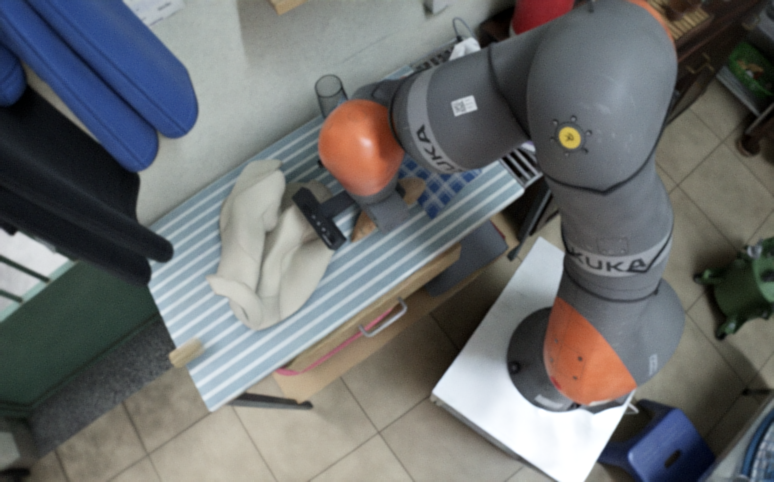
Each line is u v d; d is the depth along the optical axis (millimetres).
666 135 2022
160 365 1610
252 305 830
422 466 1482
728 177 1933
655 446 1263
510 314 1050
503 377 992
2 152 316
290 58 901
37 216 378
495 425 950
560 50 370
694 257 1779
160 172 893
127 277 544
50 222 397
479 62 503
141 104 415
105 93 383
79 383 1565
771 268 1363
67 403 1529
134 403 1545
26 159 355
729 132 2035
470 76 500
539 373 872
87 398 1542
